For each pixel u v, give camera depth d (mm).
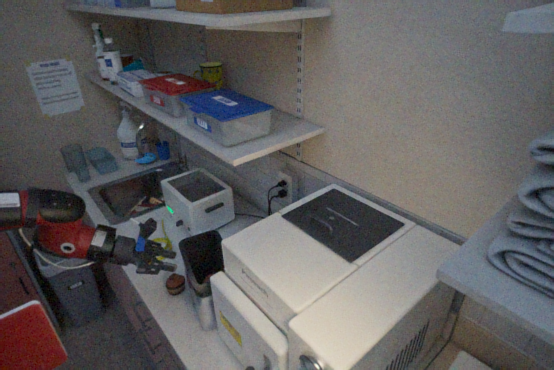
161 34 1781
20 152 1834
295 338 640
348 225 881
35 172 1916
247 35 1240
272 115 1180
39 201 715
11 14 1621
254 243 839
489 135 727
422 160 869
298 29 1009
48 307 1921
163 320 1058
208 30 1426
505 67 662
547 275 459
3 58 1655
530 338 798
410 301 679
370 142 974
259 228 890
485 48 678
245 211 1552
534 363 805
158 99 1219
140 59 1677
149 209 1583
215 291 869
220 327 939
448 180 833
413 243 828
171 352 1186
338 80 988
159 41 1828
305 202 991
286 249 817
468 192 805
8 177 1841
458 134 777
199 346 979
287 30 985
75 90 1896
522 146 686
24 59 1703
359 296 692
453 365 768
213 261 1127
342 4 895
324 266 766
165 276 1218
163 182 1469
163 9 1058
